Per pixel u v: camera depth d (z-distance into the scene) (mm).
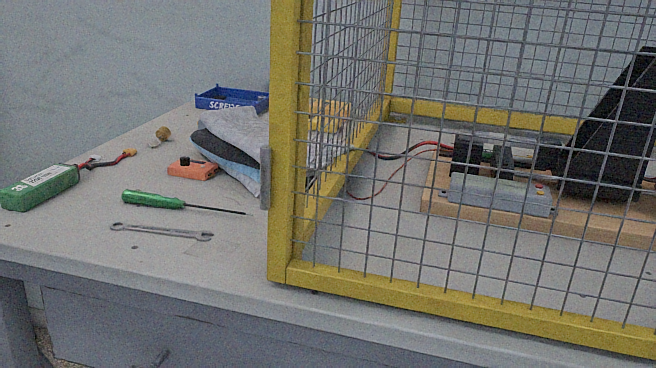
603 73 1022
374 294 504
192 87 1259
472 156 749
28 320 702
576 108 1057
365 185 779
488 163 829
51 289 633
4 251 585
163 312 586
